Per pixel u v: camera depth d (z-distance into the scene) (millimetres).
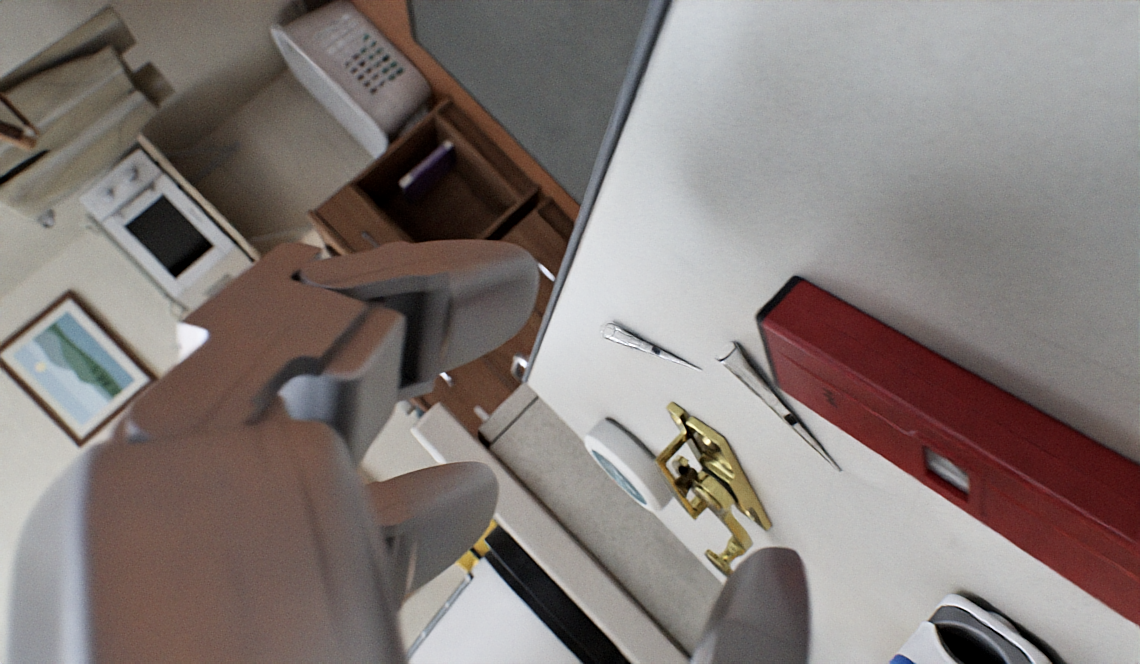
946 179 140
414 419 3430
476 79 2879
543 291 3104
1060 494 158
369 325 151
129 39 2351
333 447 116
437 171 3375
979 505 180
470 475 215
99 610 89
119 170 3100
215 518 100
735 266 223
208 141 3543
